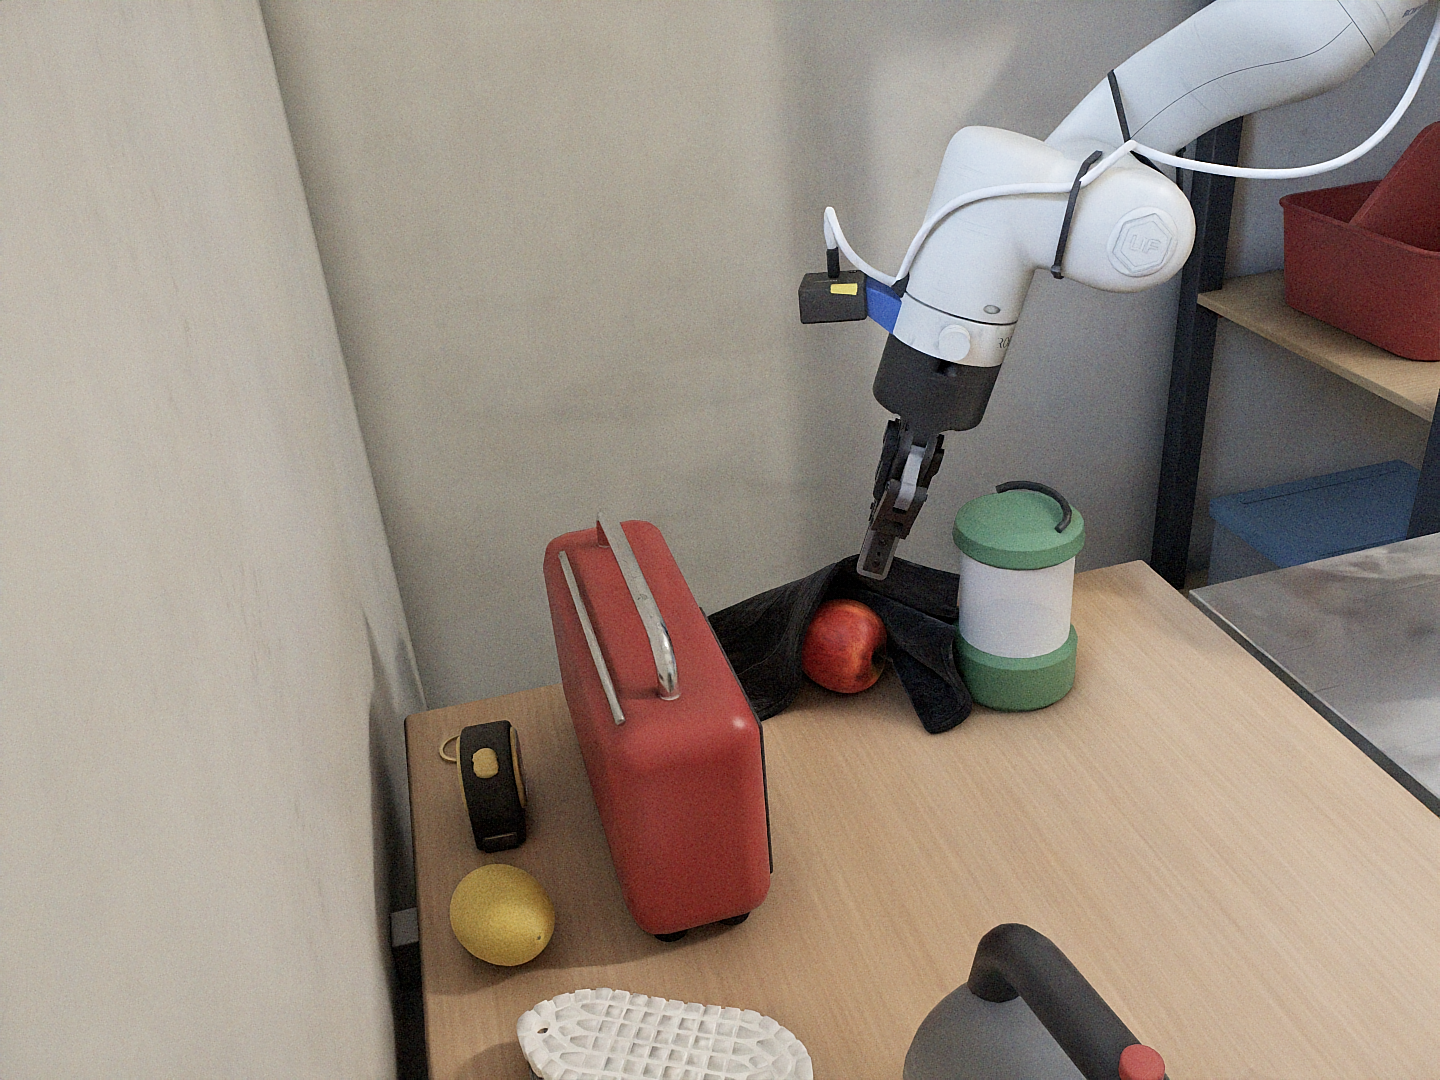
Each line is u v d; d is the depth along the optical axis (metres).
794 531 1.565
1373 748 0.893
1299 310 1.412
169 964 0.330
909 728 0.883
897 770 0.845
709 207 1.346
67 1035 0.255
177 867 0.354
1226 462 1.690
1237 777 0.813
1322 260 1.349
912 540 1.618
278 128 1.092
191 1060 0.333
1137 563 1.050
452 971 0.722
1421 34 1.466
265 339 0.748
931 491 1.590
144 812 0.334
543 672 1.568
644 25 1.244
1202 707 0.878
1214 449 1.674
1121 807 0.797
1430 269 1.210
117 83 0.478
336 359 1.222
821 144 1.345
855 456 1.537
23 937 0.243
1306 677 0.962
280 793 0.523
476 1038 0.680
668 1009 0.645
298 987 0.484
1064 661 0.874
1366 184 1.423
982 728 0.877
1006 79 1.364
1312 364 1.650
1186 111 0.804
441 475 1.411
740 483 1.514
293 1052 0.453
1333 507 1.577
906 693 0.917
